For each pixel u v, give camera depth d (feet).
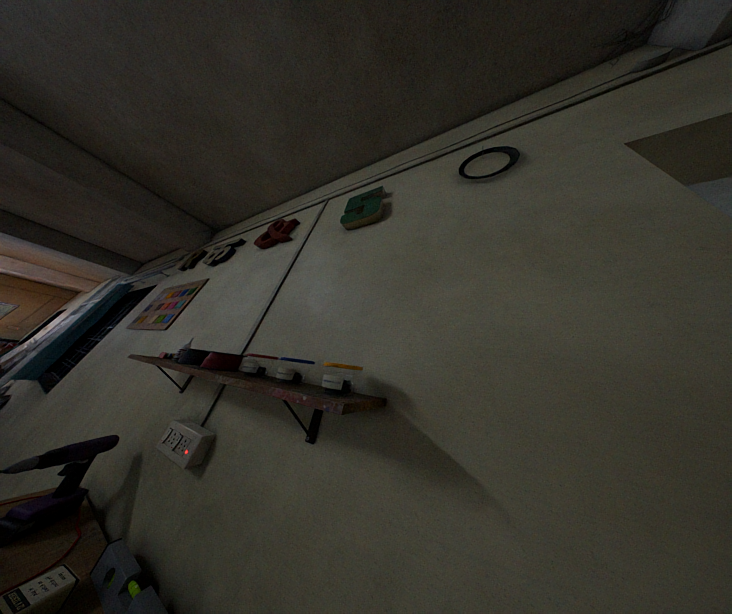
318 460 1.245
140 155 4.748
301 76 3.091
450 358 1.265
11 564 1.264
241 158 4.493
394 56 2.777
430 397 1.184
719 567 0.593
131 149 4.630
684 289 0.985
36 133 4.256
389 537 0.920
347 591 0.878
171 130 4.110
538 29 2.426
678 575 0.611
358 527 0.985
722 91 1.564
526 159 2.110
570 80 2.699
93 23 2.845
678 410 0.786
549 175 1.831
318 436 1.333
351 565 0.919
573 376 0.972
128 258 10.596
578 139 1.947
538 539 0.751
